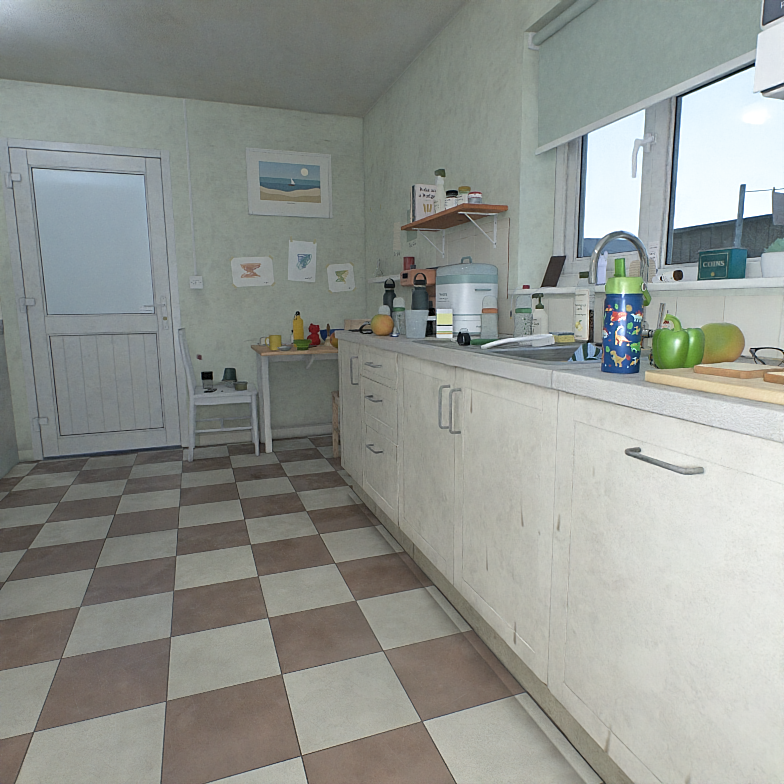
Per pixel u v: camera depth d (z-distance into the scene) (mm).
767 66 1004
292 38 2925
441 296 2356
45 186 3582
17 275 3585
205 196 3896
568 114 2058
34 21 2724
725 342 1160
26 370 3679
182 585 2075
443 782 1213
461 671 1577
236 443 4183
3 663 1632
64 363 3764
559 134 2116
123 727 1380
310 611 1892
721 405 788
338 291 4316
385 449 2303
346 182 4216
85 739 1343
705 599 858
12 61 3167
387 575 2136
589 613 1125
